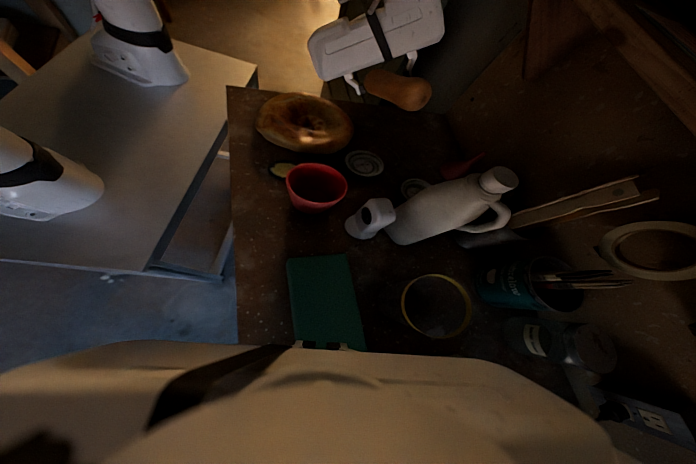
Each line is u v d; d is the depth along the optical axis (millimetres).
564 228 476
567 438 66
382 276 468
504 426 68
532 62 448
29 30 1094
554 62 454
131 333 989
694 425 333
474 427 66
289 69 1905
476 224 499
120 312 1006
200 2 1916
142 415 57
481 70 664
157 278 1091
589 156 428
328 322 323
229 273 1187
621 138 388
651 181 362
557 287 400
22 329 903
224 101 684
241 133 505
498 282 457
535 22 372
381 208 379
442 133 709
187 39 1719
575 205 350
